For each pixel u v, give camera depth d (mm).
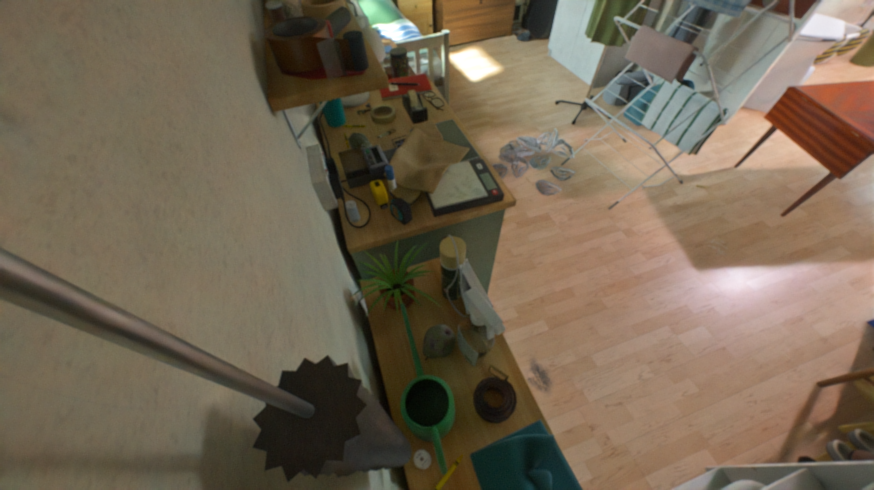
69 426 93
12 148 101
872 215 1914
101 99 146
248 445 177
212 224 211
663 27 2585
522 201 2127
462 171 923
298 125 758
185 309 159
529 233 1961
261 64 538
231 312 202
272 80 533
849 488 797
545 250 1879
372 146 979
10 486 77
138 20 197
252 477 172
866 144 1507
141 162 160
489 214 913
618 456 1265
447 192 874
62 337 99
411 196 895
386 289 789
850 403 1335
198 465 137
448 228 901
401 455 314
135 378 119
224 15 399
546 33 3491
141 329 64
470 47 3604
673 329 1559
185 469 130
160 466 119
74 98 131
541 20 3485
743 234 1877
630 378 1435
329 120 1133
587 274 1768
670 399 1377
